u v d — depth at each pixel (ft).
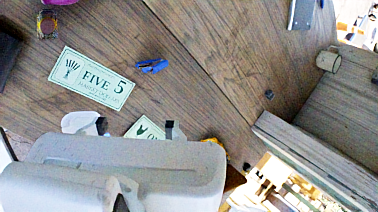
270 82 2.318
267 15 1.837
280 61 2.260
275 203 12.862
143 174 0.593
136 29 1.264
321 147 1.930
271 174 4.861
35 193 0.259
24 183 0.263
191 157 0.647
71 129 1.287
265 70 2.170
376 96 2.501
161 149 0.669
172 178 0.588
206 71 1.727
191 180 0.585
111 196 0.286
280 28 2.021
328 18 2.520
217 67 1.773
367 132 2.399
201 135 2.044
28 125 1.118
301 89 2.853
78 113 1.281
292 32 2.166
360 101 2.623
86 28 1.094
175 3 1.320
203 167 0.615
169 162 0.627
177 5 1.334
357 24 10.945
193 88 1.734
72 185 0.273
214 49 1.671
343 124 2.647
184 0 1.343
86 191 0.271
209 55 1.671
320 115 2.905
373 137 2.323
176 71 1.571
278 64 2.261
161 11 1.295
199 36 1.540
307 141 2.041
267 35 1.955
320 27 2.483
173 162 0.627
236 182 2.250
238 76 1.968
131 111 1.505
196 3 1.407
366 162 2.253
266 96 2.391
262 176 5.162
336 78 2.989
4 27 0.836
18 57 0.942
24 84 1.017
